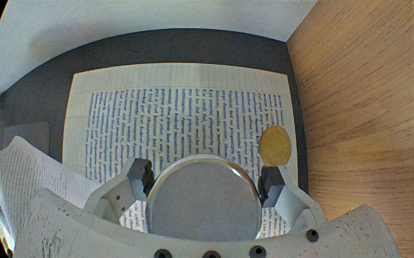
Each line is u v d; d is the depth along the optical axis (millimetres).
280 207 80
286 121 196
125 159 153
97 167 144
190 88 181
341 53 118
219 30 205
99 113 155
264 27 199
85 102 153
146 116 166
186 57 187
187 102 177
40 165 113
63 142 136
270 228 167
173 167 77
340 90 128
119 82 166
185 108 175
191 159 80
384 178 67
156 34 187
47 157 121
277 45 220
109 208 55
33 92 127
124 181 69
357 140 107
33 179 95
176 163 78
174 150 165
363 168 96
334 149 141
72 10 98
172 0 147
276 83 204
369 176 87
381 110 74
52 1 62
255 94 194
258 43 213
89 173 140
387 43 52
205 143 172
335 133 140
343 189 121
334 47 126
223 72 192
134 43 179
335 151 140
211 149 172
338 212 122
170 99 174
